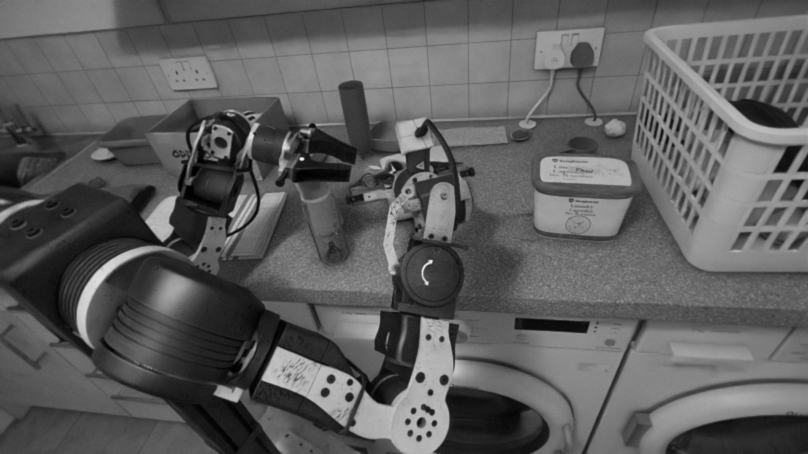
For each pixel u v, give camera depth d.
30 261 0.336
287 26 1.032
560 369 0.839
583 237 0.724
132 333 0.301
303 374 0.349
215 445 0.607
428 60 1.036
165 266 0.314
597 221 0.693
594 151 0.876
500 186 0.882
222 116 0.609
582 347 0.774
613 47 0.954
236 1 1.018
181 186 0.632
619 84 1.006
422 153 0.478
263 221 0.872
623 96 1.023
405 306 0.396
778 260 0.614
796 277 0.625
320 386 0.353
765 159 0.500
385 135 1.091
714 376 0.779
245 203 0.933
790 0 0.848
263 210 0.901
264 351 0.337
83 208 0.381
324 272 0.748
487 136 1.034
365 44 1.033
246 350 0.377
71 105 1.289
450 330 0.406
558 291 0.656
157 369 0.297
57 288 0.352
